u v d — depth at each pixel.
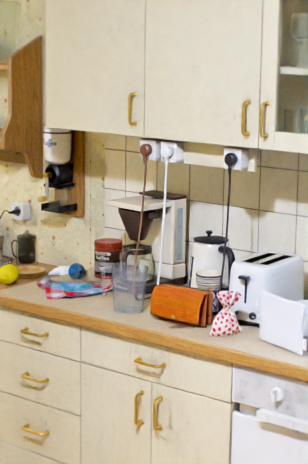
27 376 3.791
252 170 3.472
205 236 3.703
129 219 3.804
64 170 4.240
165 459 3.447
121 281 3.867
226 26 3.368
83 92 3.775
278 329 3.221
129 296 3.799
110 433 3.581
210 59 3.423
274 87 3.292
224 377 3.253
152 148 3.660
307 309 3.327
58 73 3.835
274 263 3.459
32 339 3.748
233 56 3.368
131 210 3.910
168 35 3.512
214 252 3.641
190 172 3.947
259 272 3.407
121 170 4.150
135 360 3.421
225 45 3.381
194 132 3.503
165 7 3.503
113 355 3.522
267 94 3.311
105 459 3.613
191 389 3.339
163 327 3.427
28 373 3.784
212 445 3.320
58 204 4.353
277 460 3.176
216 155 3.551
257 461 3.222
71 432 3.695
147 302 3.723
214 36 3.401
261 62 3.315
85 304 3.686
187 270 4.021
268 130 3.328
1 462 3.944
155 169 4.046
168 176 4.012
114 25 3.645
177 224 3.881
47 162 4.399
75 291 3.826
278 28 3.257
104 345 3.540
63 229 4.398
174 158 3.608
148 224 3.827
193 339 3.304
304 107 3.519
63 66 3.816
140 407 3.482
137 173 4.103
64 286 3.861
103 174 4.221
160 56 3.544
